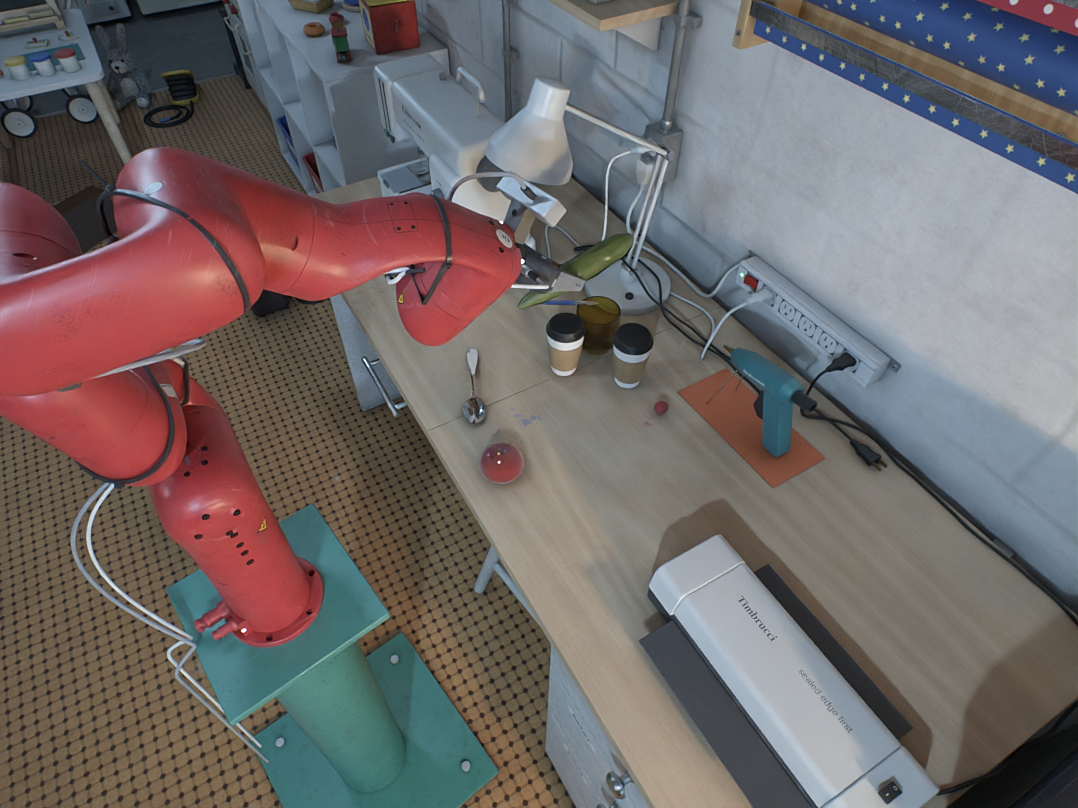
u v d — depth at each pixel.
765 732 0.775
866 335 1.086
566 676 1.003
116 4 4.148
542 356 1.238
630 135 1.097
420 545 1.812
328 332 2.363
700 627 0.835
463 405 1.153
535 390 1.184
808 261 1.134
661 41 1.244
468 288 0.639
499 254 0.625
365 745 1.217
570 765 1.243
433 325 0.673
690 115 1.251
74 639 1.653
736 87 1.129
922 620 0.905
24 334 0.406
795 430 1.119
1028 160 0.690
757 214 1.196
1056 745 0.960
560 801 1.415
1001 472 0.967
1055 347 0.838
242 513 0.691
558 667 1.027
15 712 1.542
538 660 1.608
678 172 1.341
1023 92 0.696
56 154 3.186
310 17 2.231
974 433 0.982
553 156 0.994
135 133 3.312
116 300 0.420
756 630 0.825
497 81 1.867
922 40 0.755
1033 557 0.973
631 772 0.797
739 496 1.036
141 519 1.874
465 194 1.188
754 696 0.779
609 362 1.227
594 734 0.985
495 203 1.233
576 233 1.487
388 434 2.062
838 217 1.048
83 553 1.807
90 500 0.769
